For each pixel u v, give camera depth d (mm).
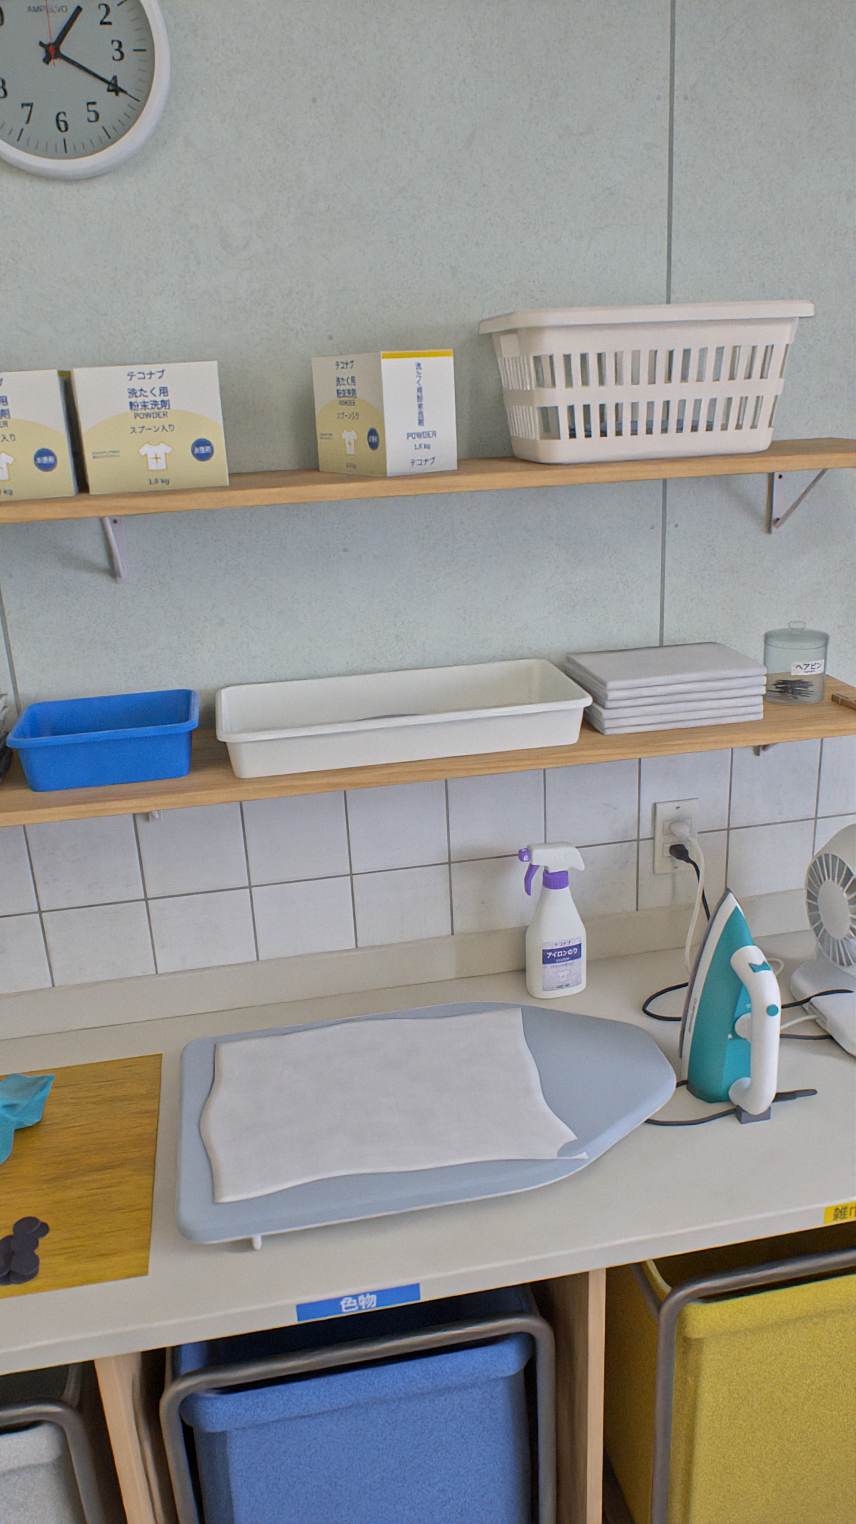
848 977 1603
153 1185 1302
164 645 1492
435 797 1635
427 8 1306
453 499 1500
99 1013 1627
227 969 1643
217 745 1459
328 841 1626
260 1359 1230
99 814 1281
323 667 1541
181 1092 1351
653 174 1413
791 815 1757
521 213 1399
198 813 1576
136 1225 1241
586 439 1291
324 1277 1157
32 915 1579
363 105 1327
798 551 1615
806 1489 1489
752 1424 1428
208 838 1591
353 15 1295
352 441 1308
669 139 1404
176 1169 1329
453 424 1298
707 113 1401
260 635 1511
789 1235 1903
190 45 1274
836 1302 1372
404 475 1274
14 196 1291
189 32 1270
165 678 1506
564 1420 1428
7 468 1214
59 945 1601
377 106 1331
